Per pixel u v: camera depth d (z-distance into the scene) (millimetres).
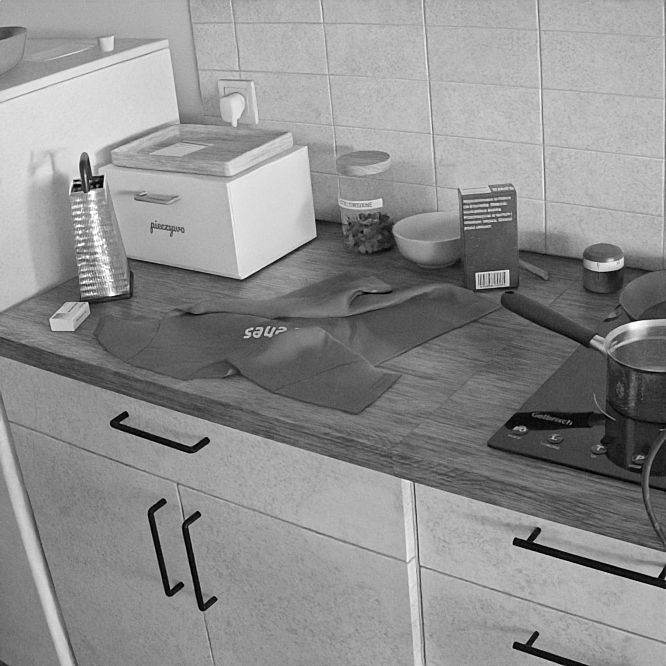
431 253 1682
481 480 1179
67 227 1842
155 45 1935
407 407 1327
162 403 1463
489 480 1172
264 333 1535
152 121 1965
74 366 1555
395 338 1500
